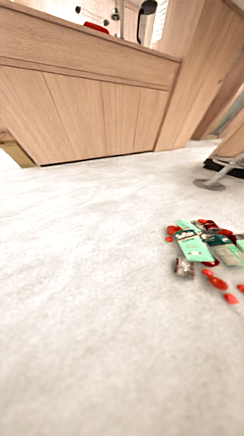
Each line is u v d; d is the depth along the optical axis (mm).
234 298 331
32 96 763
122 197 789
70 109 911
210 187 908
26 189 854
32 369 249
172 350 273
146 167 1272
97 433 200
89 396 226
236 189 905
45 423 206
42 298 346
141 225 587
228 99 2074
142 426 205
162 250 478
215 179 879
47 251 467
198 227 520
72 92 836
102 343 279
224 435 200
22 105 775
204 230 498
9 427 203
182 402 223
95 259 444
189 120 1575
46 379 240
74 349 272
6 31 554
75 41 665
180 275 363
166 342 282
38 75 704
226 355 268
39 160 1125
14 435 198
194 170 1222
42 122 897
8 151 1016
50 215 636
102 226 578
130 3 1413
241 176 1043
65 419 209
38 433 199
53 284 376
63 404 220
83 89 850
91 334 291
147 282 384
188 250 415
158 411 216
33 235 528
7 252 461
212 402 223
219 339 287
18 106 771
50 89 774
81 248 480
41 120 885
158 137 1581
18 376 242
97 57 754
